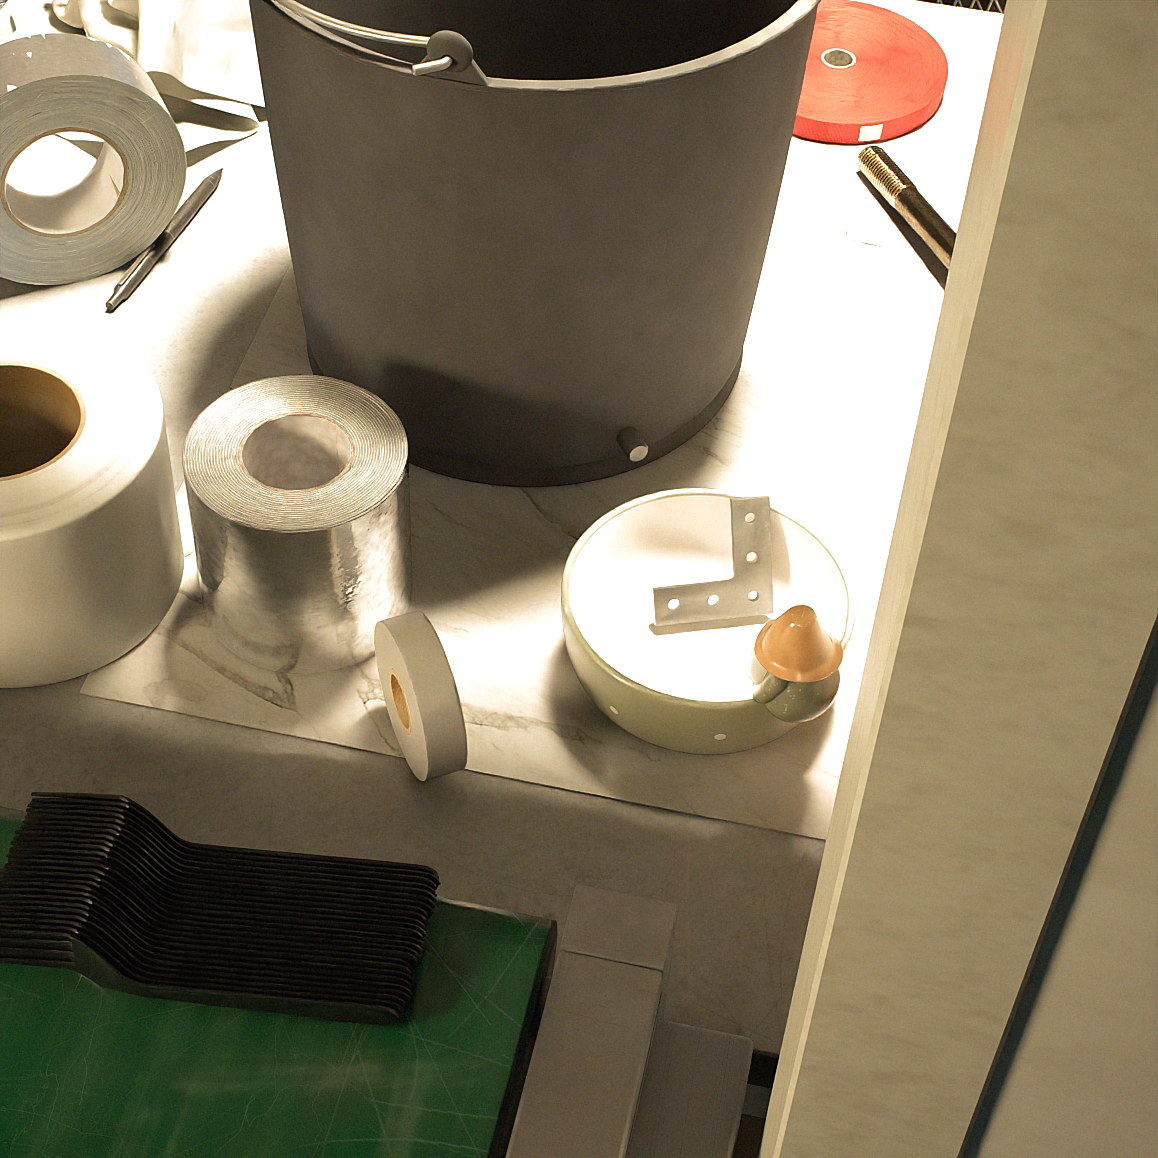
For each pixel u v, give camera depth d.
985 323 0.343
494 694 1.004
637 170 0.940
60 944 0.756
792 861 0.946
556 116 0.907
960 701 0.412
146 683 1.001
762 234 1.058
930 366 0.471
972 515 0.375
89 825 0.783
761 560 1.020
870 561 1.073
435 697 0.916
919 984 0.487
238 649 1.009
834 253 1.243
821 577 1.014
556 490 1.100
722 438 1.131
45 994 0.761
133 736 0.981
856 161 1.307
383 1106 0.736
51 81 1.104
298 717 0.990
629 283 0.995
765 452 1.125
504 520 1.083
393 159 0.943
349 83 0.924
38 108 1.112
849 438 1.135
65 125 1.127
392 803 0.960
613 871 0.939
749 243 1.043
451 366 1.034
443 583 1.052
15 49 1.119
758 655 0.918
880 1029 0.505
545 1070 0.742
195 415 1.131
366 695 1.001
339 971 0.756
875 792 0.439
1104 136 0.312
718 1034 0.783
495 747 0.982
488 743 0.984
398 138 0.932
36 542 0.926
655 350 1.042
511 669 1.015
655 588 1.016
